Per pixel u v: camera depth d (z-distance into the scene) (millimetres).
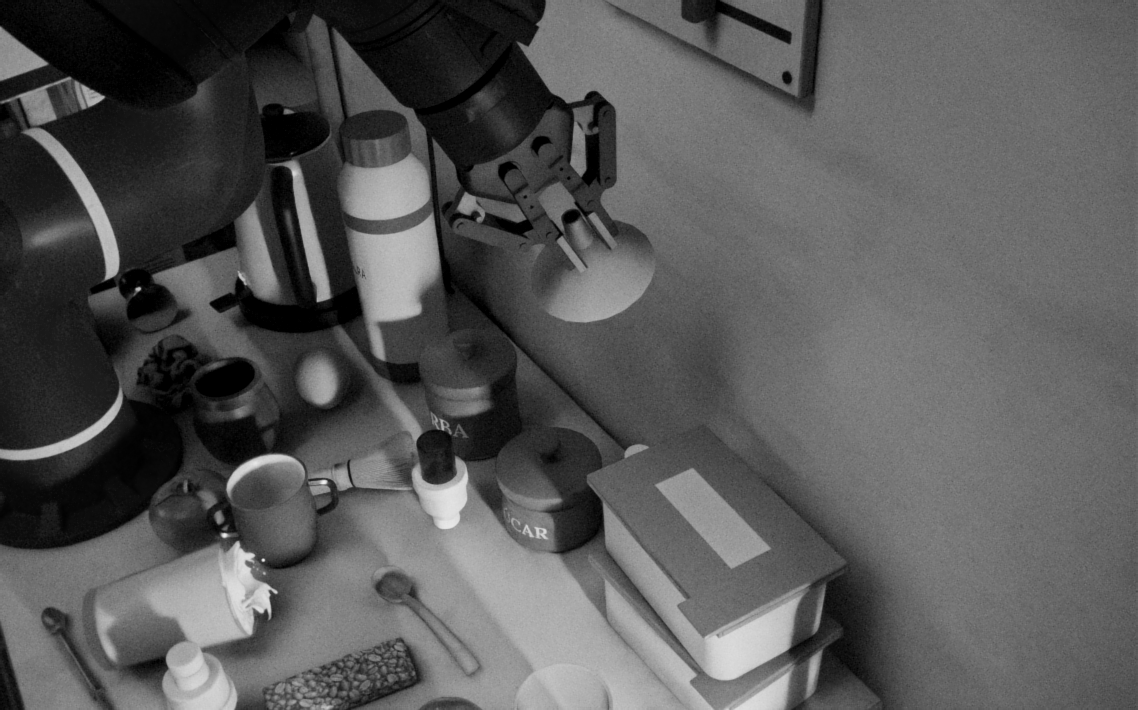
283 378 1244
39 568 1035
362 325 1317
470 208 711
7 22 557
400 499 1085
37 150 872
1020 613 725
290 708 885
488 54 621
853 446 814
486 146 657
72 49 538
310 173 1230
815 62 699
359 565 1020
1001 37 574
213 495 1022
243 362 1110
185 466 1136
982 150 612
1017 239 614
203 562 915
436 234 1165
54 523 1055
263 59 1612
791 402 862
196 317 1346
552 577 998
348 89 1491
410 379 1220
